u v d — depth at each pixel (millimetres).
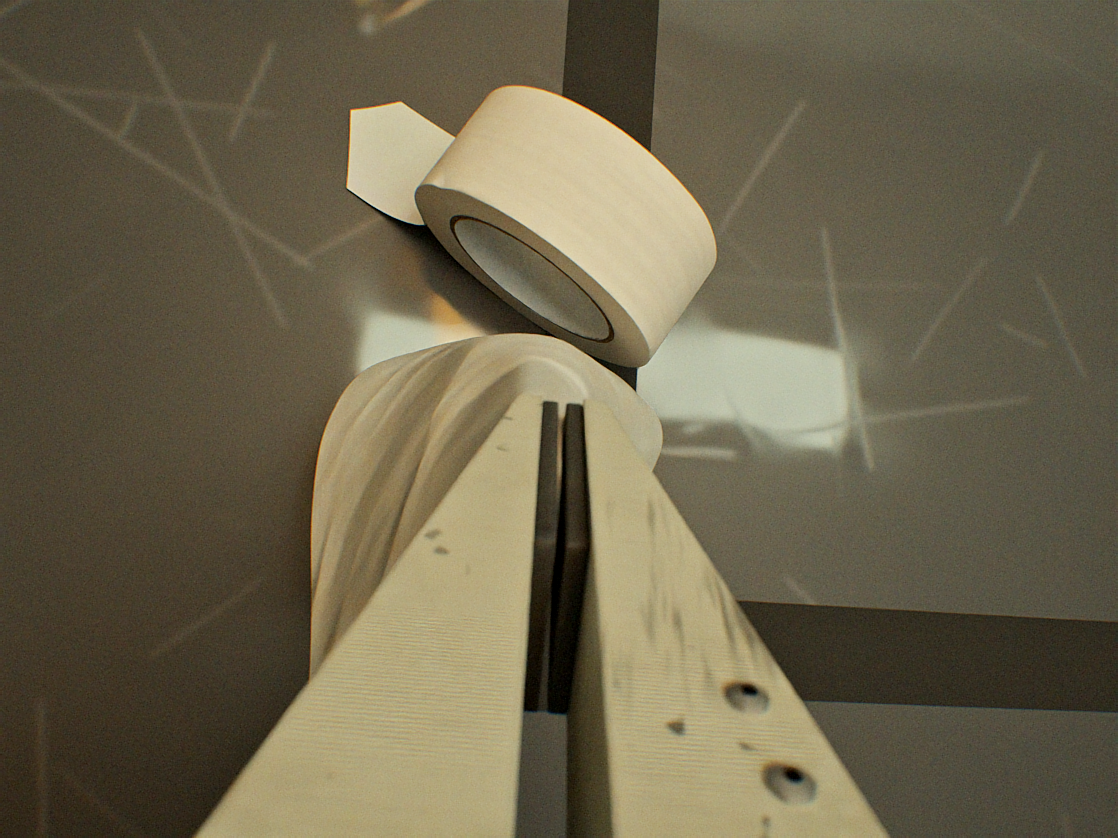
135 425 277
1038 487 321
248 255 287
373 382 223
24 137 279
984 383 322
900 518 312
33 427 272
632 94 311
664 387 303
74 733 267
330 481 203
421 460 139
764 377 309
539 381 110
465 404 134
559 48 309
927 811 304
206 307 283
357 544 167
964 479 317
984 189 329
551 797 286
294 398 285
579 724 62
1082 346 329
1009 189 330
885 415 315
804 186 318
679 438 303
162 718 271
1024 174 332
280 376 285
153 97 286
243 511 280
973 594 314
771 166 316
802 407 310
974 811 307
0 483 270
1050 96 336
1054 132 335
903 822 303
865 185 321
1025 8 338
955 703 309
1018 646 314
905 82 327
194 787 270
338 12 298
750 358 309
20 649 266
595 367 180
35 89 281
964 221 326
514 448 80
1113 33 343
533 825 284
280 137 291
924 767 306
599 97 309
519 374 119
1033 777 311
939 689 309
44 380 274
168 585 274
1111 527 324
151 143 285
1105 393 329
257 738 274
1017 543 318
